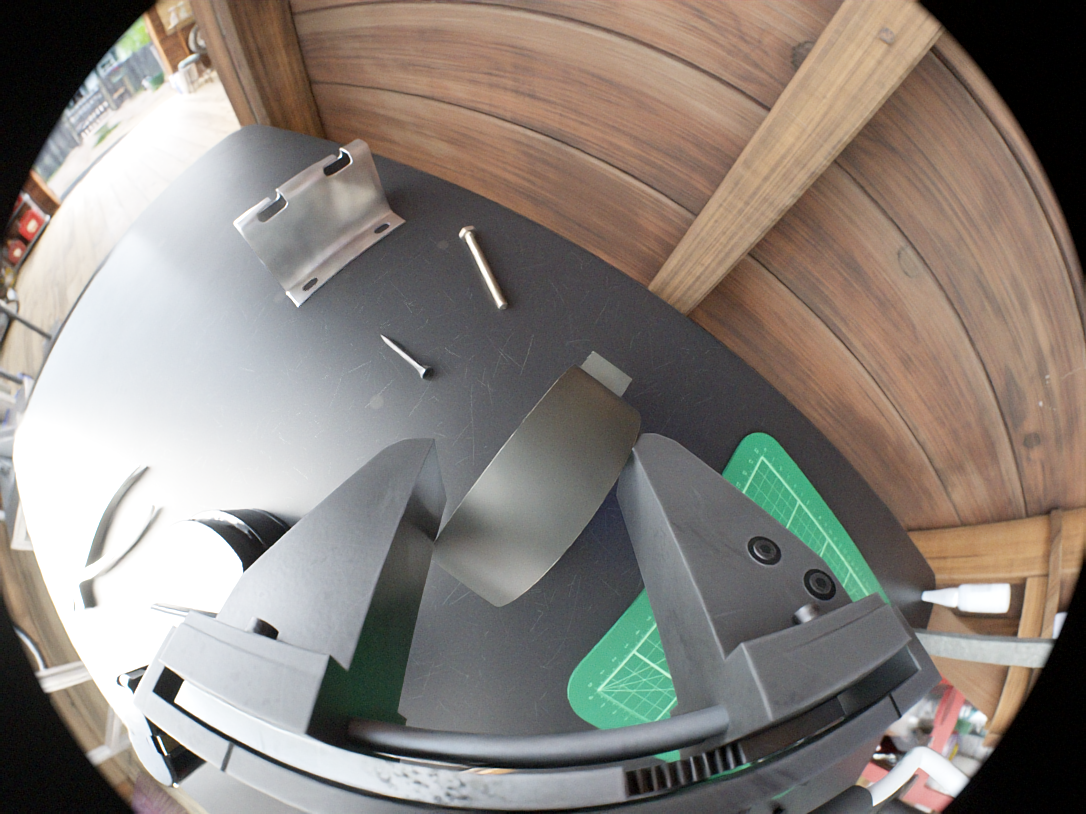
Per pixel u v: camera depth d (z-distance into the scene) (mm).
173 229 183
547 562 83
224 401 159
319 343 178
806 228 195
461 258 207
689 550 60
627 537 175
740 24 93
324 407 169
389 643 54
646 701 147
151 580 115
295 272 179
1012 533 137
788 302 264
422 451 94
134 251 170
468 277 203
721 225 174
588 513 84
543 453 86
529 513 83
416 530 79
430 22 171
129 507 123
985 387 135
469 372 187
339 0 143
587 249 373
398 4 153
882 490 343
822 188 159
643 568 82
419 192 220
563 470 86
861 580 185
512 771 127
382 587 56
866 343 228
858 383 267
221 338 168
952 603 148
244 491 148
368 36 194
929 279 138
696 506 72
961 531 235
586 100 208
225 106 1312
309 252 178
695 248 202
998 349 107
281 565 54
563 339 201
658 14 114
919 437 239
